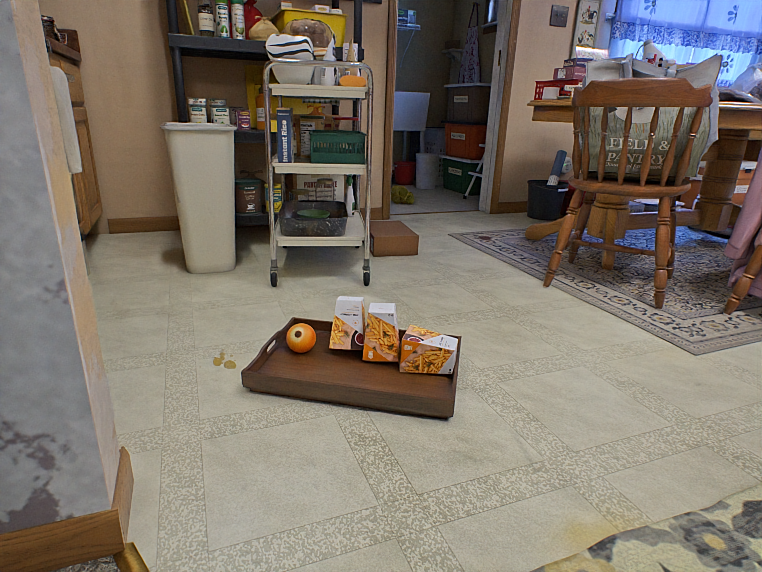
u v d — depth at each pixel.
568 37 3.342
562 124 3.555
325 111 2.917
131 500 0.897
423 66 5.070
